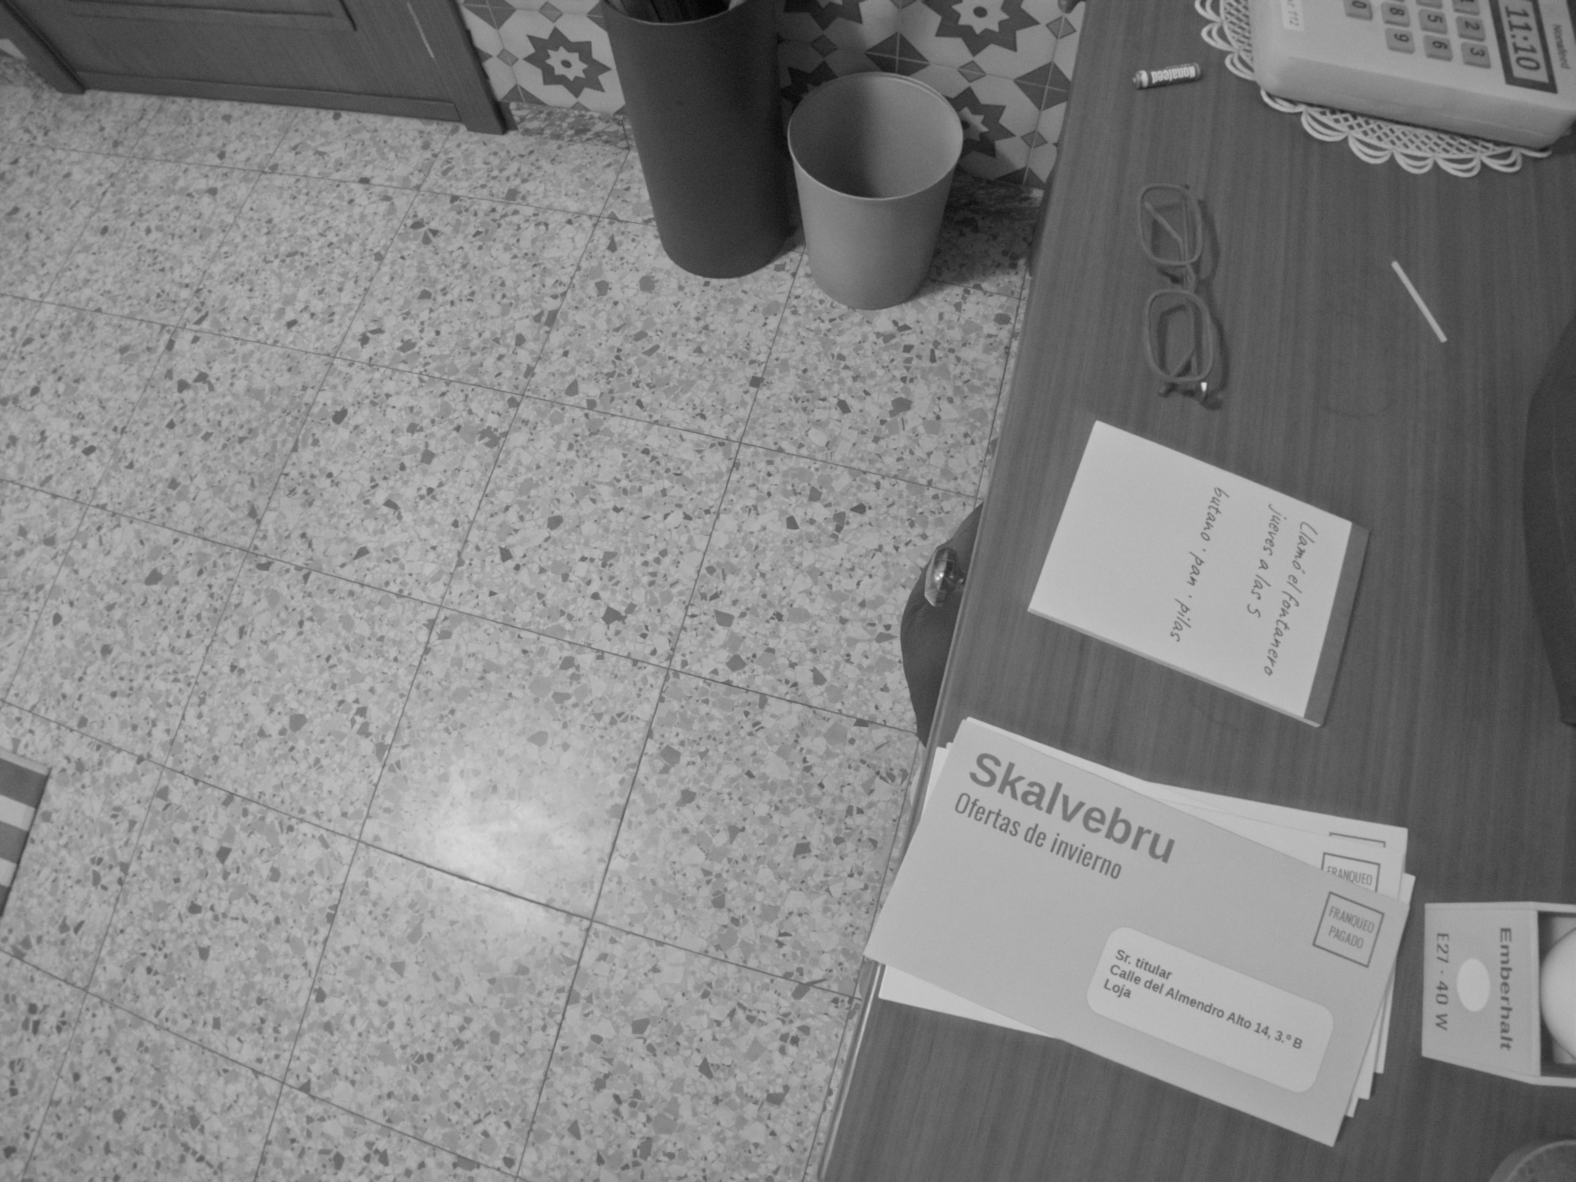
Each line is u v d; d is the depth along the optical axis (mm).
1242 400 477
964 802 414
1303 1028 377
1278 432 470
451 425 1375
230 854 1205
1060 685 438
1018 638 446
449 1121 1096
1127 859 403
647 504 1322
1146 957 391
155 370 1441
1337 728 425
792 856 1177
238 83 1562
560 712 1243
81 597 1328
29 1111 1109
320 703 1261
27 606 1329
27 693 1286
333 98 1546
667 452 1344
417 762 1231
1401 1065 379
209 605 1312
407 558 1317
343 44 1416
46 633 1313
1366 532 446
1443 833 408
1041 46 1120
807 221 1270
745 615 1270
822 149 1292
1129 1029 382
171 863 1203
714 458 1338
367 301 1451
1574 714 402
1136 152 526
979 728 423
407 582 1306
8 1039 1138
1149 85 538
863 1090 391
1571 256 497
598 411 1370
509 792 1215
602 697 1246
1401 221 507
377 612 1296
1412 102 506
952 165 1145
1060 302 498
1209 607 439
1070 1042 382
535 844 1194
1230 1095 371
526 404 1379
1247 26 554
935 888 404
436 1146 1088
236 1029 1136
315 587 1311
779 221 1372
